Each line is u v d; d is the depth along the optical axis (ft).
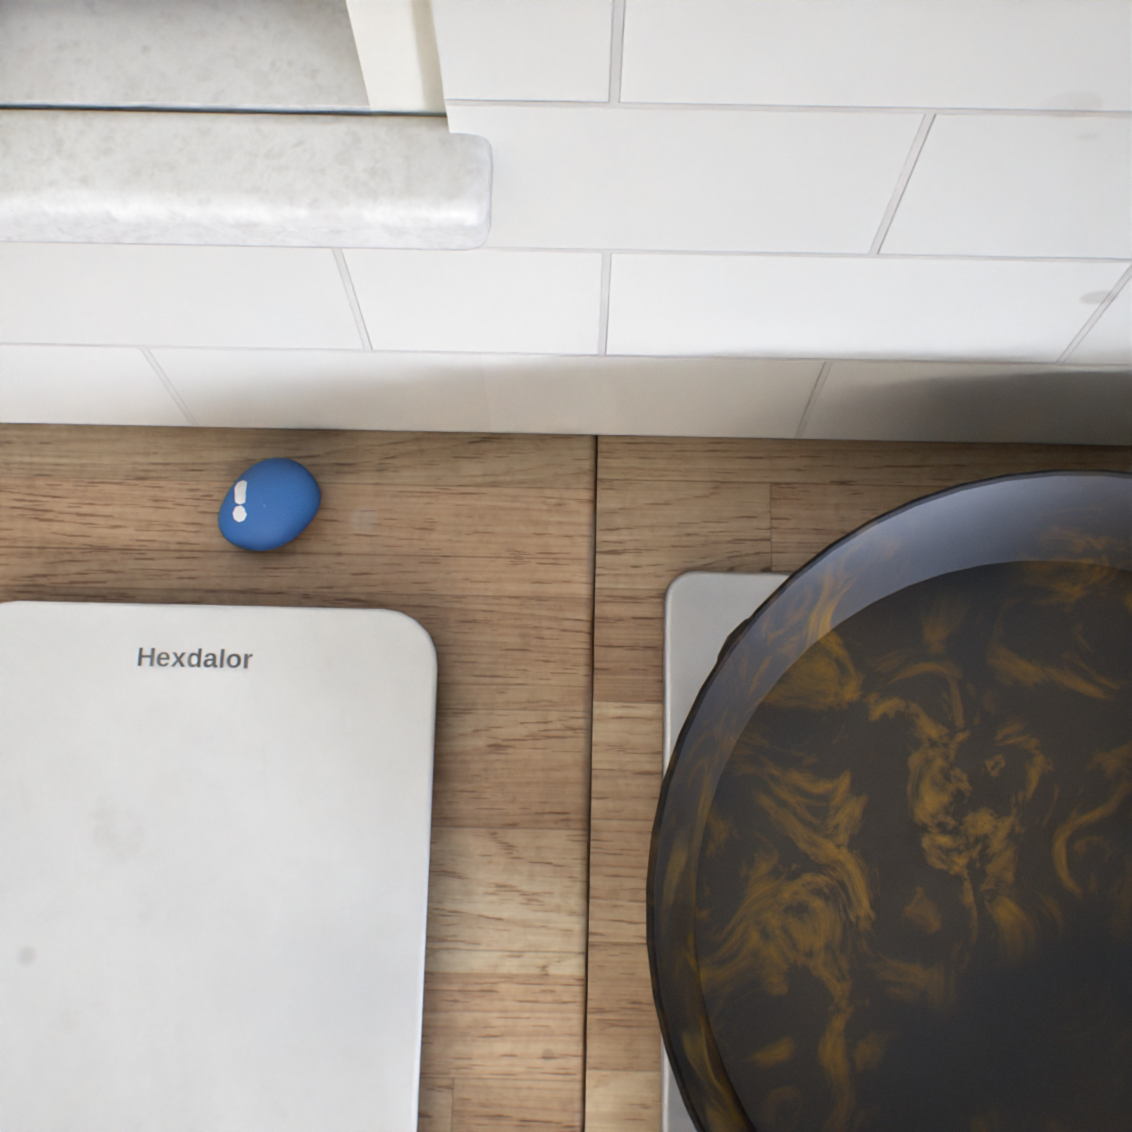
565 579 1.869
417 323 1.609
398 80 1.220
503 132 1.247
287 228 1.254
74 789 1.746
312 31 1.275
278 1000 1.684
